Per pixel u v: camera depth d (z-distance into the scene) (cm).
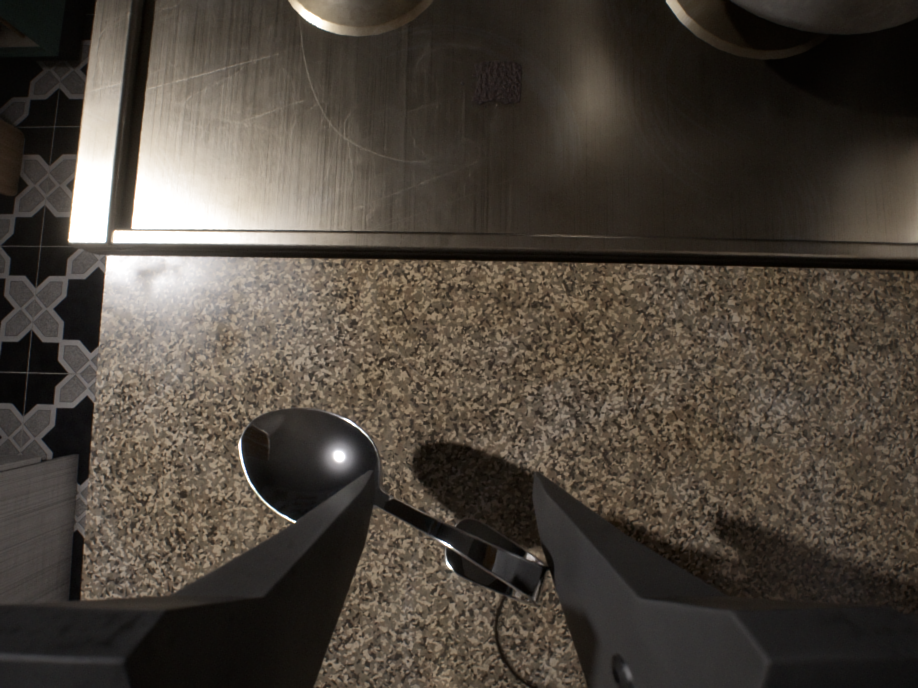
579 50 22.4
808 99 22.2
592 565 7.7
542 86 22.3
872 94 22.2
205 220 21.8
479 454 19.3
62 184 113.9
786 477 19.1
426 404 19.5
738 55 22.4
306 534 7.9
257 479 13.6
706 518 19.0
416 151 22.0
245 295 19.9
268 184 21.9
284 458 14.3
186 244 20.9
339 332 19.8
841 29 17.3
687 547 18.9
